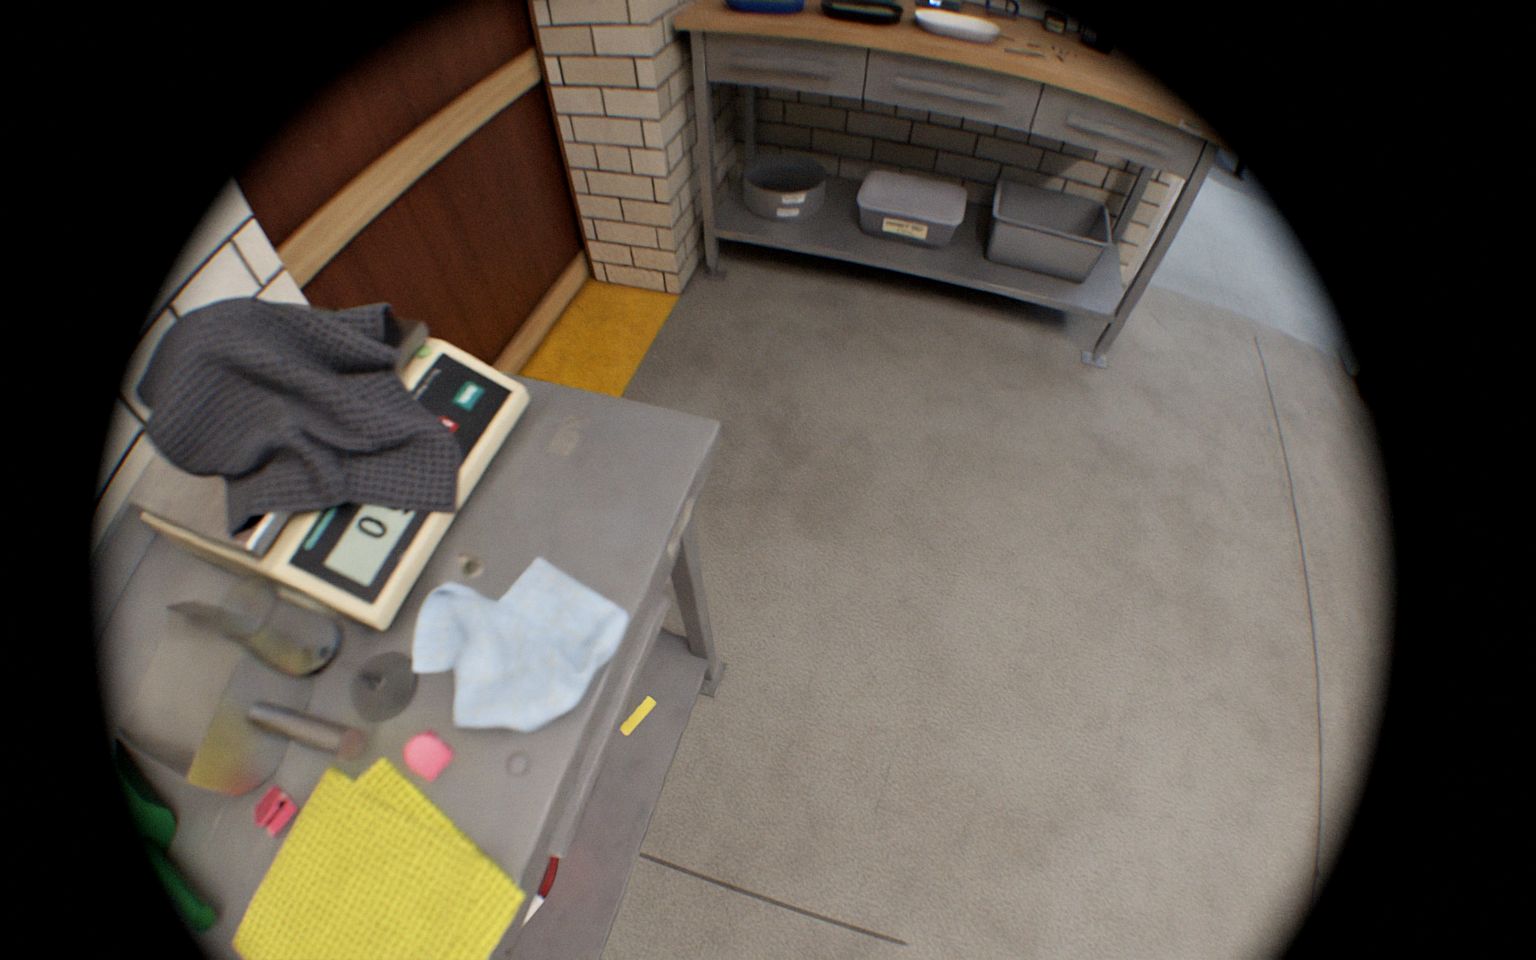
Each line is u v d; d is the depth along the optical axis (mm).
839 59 1373
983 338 1973
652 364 1927
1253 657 1421
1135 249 1999
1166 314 2060
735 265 2172
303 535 495
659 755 1149
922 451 1742
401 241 1301
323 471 478
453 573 568
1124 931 1143
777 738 1358
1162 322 2036
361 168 1113
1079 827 1249
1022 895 1190
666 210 1800
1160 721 1353
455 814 464
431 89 1195
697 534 1618
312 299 1123
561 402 671
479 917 422
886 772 1319
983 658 1440
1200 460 1726
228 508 469
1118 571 1547
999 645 1455
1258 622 1467
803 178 2067
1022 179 1941
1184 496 1662
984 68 1248
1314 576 1530
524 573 566
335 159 1039
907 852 1239
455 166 1374
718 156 2031
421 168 1247
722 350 1953
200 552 535
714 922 1182
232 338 416
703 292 2098
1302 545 1580
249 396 454
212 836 449
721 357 1937
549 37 1382
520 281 1800
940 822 1266
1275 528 1608
